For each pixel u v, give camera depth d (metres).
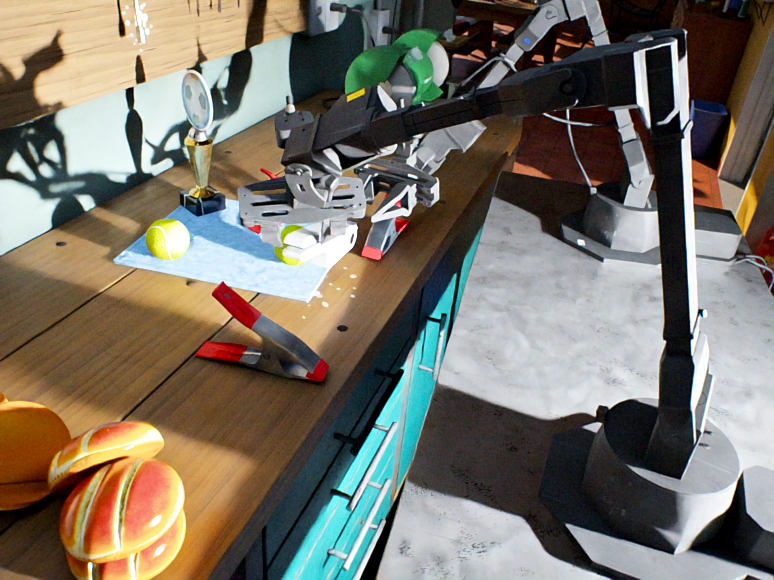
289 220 0.765
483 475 0.663
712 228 1.100
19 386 0.768
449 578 0.561
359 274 1.051
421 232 1.196
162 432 0.725
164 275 1.001
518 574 0.569
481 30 6.594
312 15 1.684
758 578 0.575
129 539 0.534
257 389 0.799
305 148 0.651
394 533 0.595
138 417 0.742
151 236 0.991
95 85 1.061
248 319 0.794
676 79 0.460
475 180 1.432
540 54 6.522
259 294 0.978
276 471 0.692
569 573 0.574
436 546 0.587
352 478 1.112
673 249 0.513
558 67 0.476
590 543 0.592
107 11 1.044
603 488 0.611
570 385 0.798
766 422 0.769
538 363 0.830
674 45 0.451
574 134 4.715
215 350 0.848
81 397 0.762
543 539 0.603
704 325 0.939
